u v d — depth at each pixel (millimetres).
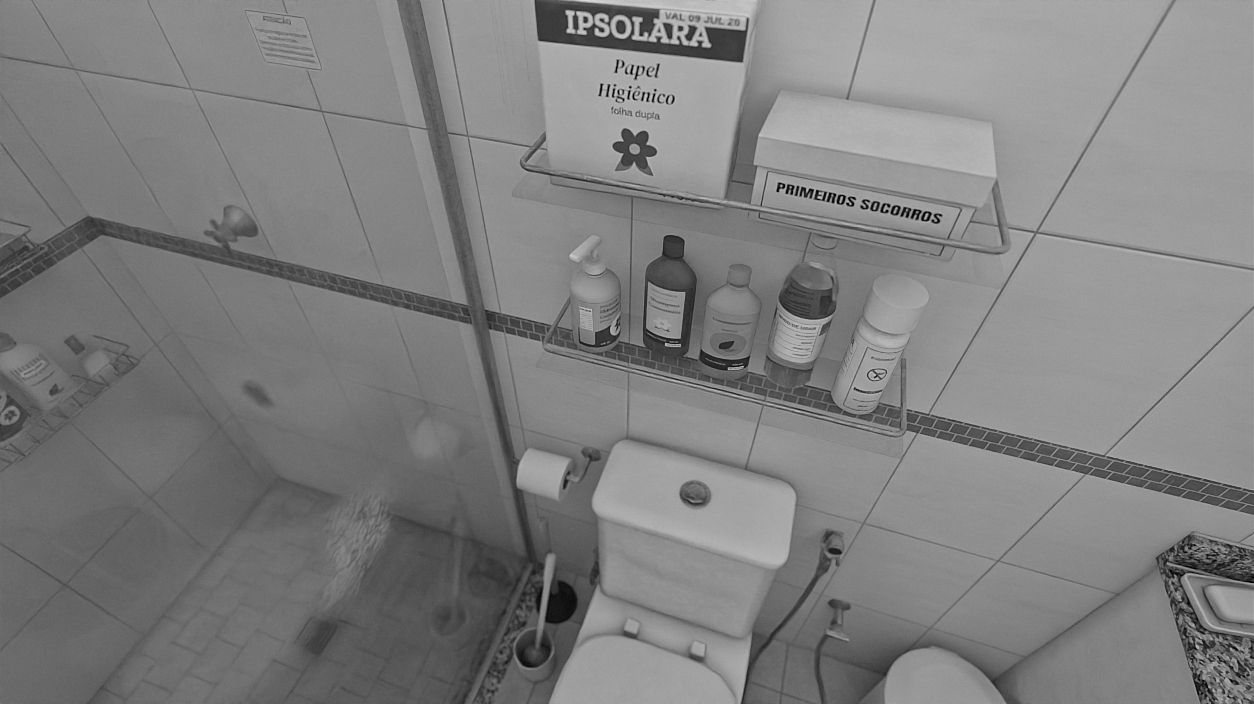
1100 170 649
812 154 598
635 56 591
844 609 1456
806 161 605
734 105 599
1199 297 708
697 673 1251
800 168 612
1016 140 655
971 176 558
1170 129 605
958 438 976
